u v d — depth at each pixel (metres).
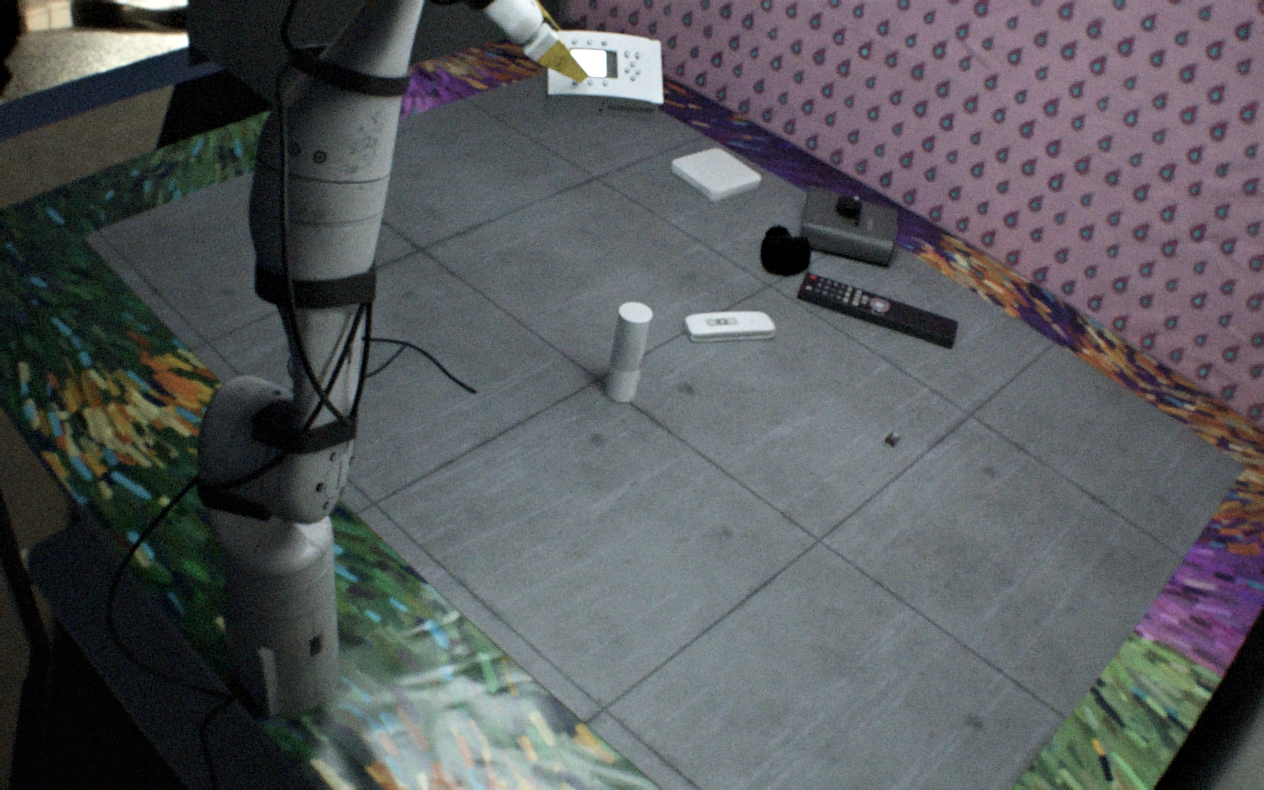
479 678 1.091
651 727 1.077
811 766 1.068
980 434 1.476
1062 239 1.712
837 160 1.940
